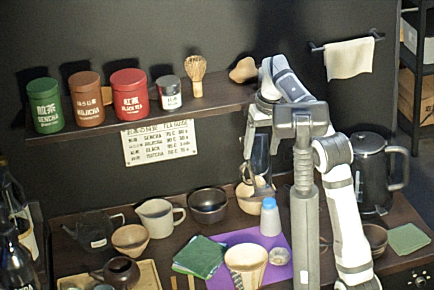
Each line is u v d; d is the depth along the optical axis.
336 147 1.359
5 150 1.866
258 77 1.883
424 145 3.934
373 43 2.082
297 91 1.487
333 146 1.358
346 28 2.107
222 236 1.992
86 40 1.841
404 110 3.984
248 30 1.998
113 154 1.987
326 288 1.819
